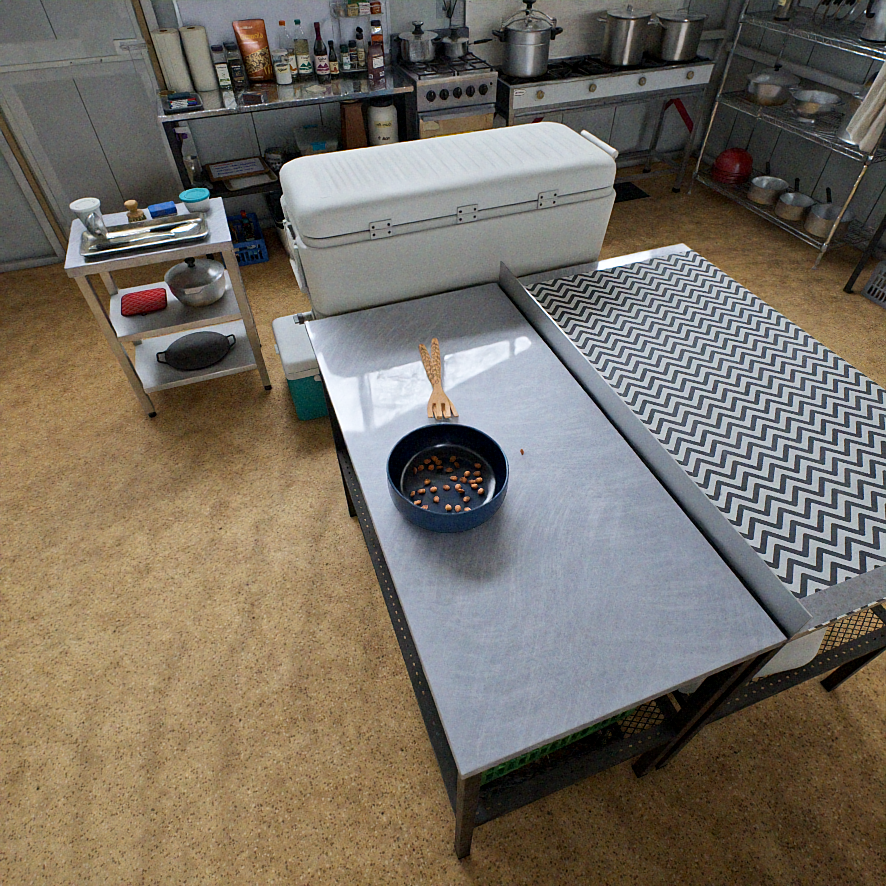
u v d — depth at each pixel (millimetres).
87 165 3429
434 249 1656
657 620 1002
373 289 1682
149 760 1669
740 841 1518
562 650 967
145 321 2426
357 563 2117
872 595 1029
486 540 1120
